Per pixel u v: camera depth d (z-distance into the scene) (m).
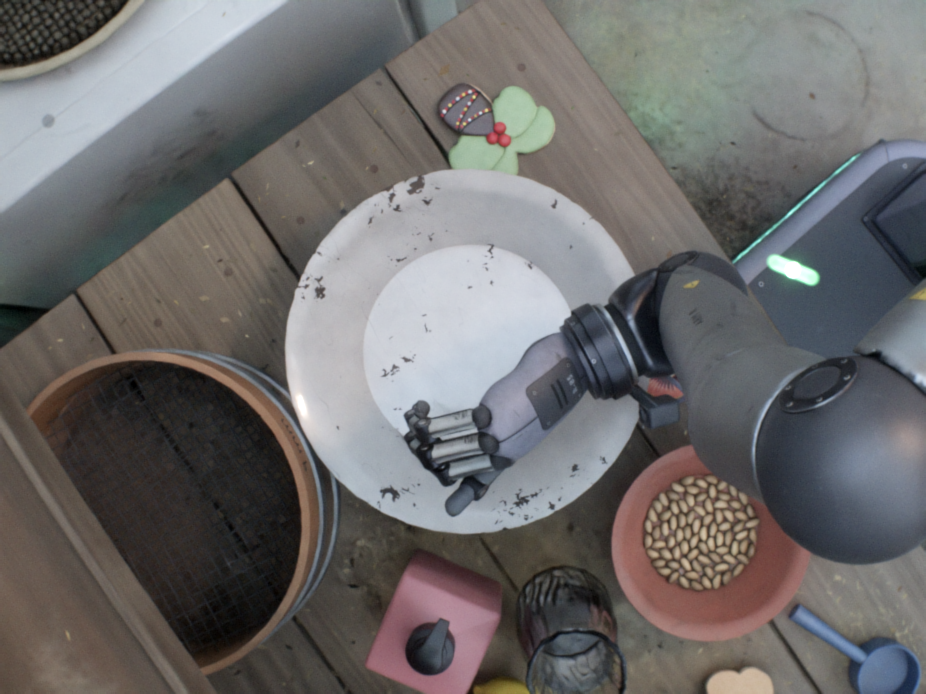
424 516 0.906
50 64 0.924
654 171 0.974
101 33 0.922
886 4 1.776
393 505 0.907
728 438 0.546
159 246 0.990
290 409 0.935
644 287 0.764
